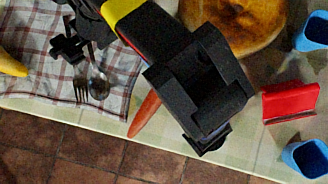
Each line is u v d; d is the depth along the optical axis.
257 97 0.807
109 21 0.439
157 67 0.372
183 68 0.394
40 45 0.812
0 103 0.799
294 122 0.802
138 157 1.551
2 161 1.544
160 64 0.373
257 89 0.808
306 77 0.812
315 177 0.695
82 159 1.549
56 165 1.545
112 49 0.813
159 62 0.374
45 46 0.812
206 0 0.783
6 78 0.804
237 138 0.797
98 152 1.552
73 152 1.551
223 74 0.395
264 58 0.815
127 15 0.427
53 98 0.801
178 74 0.393
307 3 0.828
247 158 0.793
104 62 0.810
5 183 1.536
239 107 0.426
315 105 0.806
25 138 1.555
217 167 1.551
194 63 0.400
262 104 0.775
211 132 0.438
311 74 0.813
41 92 0.802
